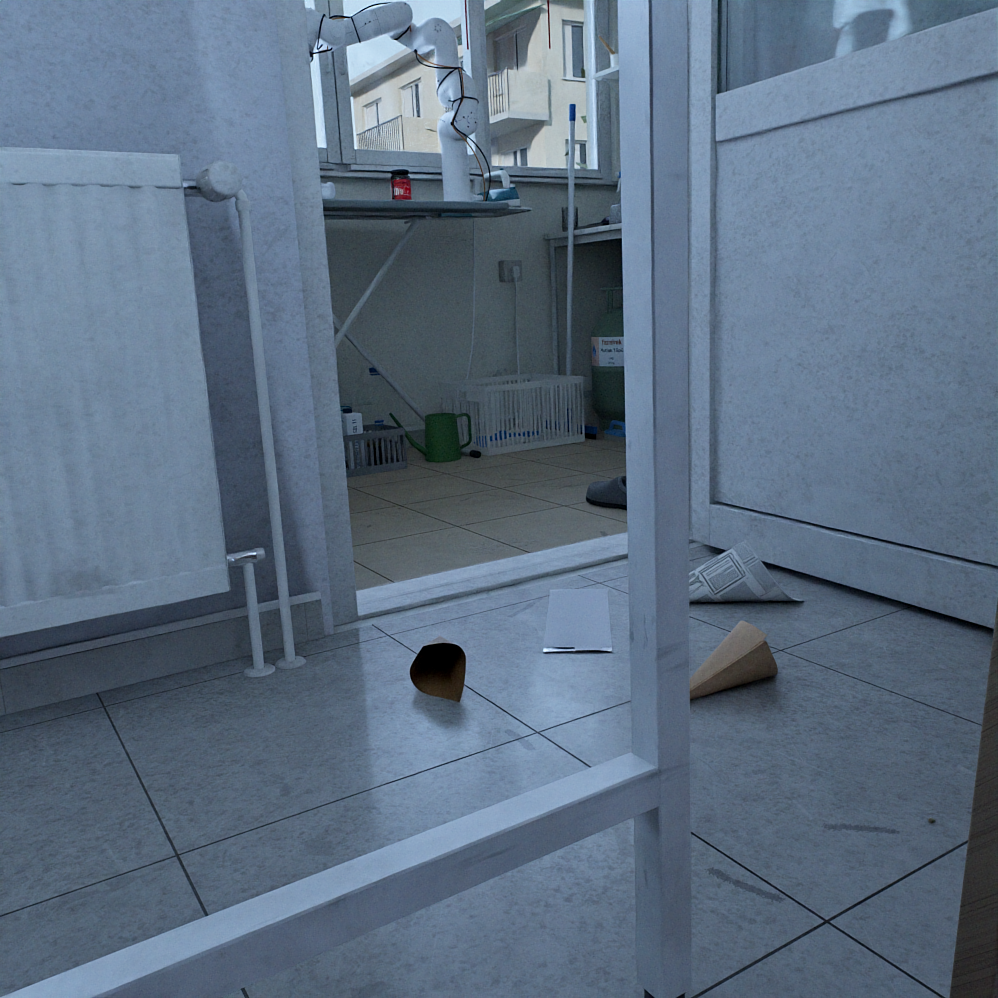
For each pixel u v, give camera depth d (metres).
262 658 1.423
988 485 1.402
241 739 1.205
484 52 3.550
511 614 1.632
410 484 2.868
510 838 0.588
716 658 1.276
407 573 1.914
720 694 1.268
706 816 0.976
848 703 1.223
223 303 1.397
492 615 1.632
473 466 3.130
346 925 0.531
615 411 3.703
